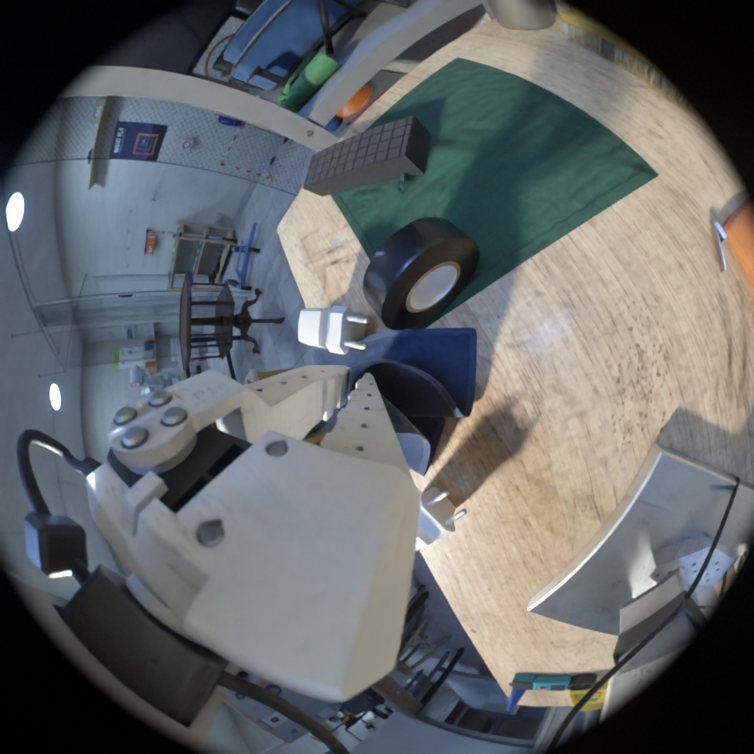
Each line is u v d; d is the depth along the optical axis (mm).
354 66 118
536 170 93
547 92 56
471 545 157
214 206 2020
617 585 56
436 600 1058
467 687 605
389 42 86
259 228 1963
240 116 136
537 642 95
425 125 132
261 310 1969
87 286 1491
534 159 91
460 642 923
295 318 1605
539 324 118
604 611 55
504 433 139
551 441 118
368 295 120
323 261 234
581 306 99
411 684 991
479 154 114
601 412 95
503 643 122
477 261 120
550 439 118
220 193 1909
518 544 130
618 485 84
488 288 136
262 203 1927
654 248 56
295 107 179
